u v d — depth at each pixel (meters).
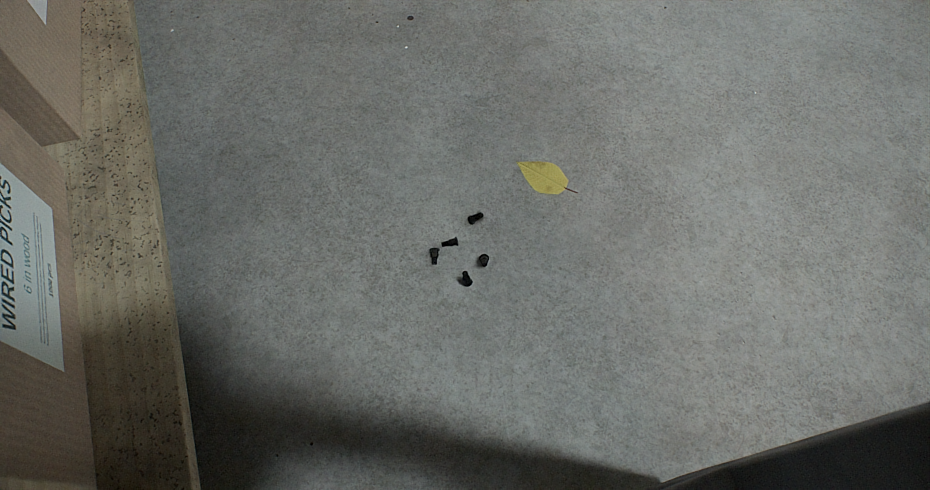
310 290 0.629
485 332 0.610
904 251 0.657
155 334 0.484
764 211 0.678
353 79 0.759
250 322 0.612
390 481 0.545
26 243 0.444
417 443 0.561
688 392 0.585
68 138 0.563
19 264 0.425
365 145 0.713
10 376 0.374
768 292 0.634
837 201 0.685
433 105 0.741
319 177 0.692
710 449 0.561
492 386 0.586
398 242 0.656
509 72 0.767
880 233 0.667
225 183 0.687
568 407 0.577
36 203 0.479
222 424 0.566
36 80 0.509
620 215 0.674
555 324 0.615
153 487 0.432
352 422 0.569
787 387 0.588
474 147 0.714
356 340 0.605
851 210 0.680
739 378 0.592
